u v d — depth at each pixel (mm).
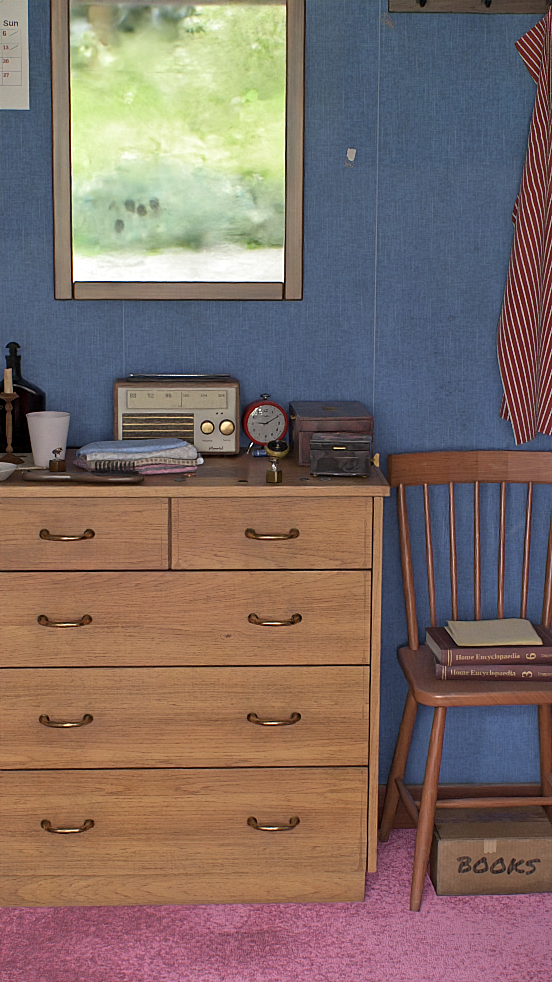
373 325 4139
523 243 4008
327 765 3854
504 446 4203
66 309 4098
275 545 3751
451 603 4263
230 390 3993
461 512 4225
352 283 4119
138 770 3821
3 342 4104
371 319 4136
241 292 4090
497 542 4242
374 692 3816
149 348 4123
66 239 4050
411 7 4001
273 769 3835
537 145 3993
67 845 3843
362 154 4070
